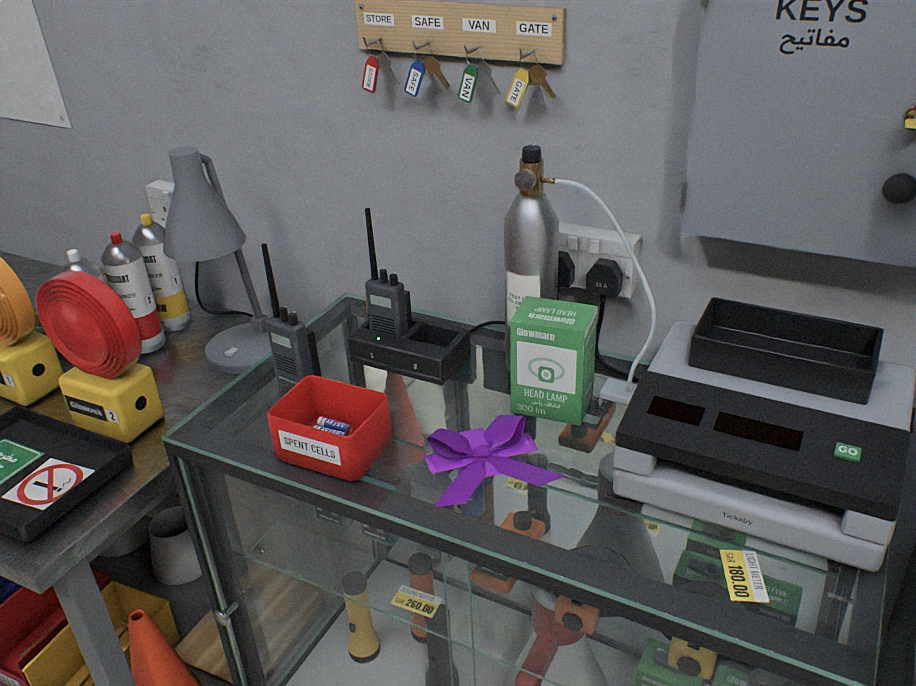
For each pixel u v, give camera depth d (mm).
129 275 1434
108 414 1264
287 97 1346
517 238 1097
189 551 1952
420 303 1432
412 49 1184
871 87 883
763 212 1001
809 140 937
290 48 1296
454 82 1192
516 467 1052
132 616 1475
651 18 1024
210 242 1295
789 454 885
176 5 1360
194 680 1602
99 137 1607
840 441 889
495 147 1213
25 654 1673
